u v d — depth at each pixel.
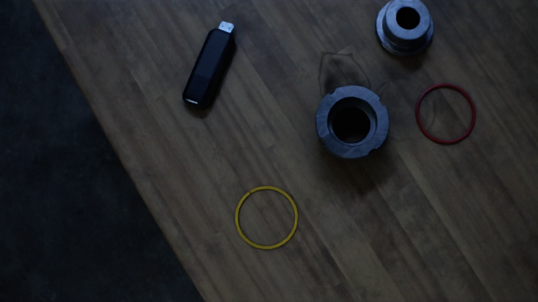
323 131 0.595
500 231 0.615
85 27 0.671
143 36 0.666
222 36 0.643
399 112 0.638
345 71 0.647
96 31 0.670
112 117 0.654
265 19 0.660
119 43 0.666
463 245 0.615
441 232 0.618
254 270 0.623
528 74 0.636
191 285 1.475
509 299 0.604
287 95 0.647
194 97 0.635
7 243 1.515
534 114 0.630
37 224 1.518
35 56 1.583
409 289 0.612
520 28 0.644
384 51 0.648
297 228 0.627
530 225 0.614
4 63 1.586
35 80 1.573
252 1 0.664
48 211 1.521
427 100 0.638
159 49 0.662
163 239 1.495
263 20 0.660
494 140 0.628
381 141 0.591
